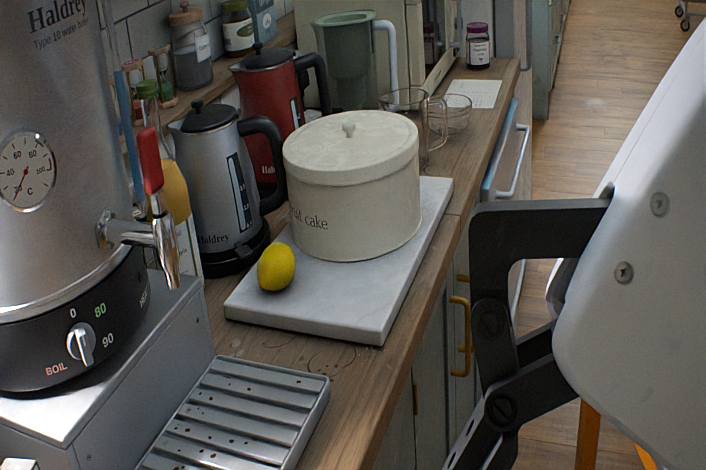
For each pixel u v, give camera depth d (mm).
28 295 650
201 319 882
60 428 653
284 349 955
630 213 169
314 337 971
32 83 597
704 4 6683
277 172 1158
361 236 1056
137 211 772
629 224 169
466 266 1464
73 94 641
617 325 174
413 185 1092
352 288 1009
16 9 569
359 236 1056
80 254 676
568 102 4463
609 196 207
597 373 179
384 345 936
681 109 164
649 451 183
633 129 193
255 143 1322
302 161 1058
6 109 586
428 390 1191
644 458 775
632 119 4113
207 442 781
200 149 1084
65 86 630
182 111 1264
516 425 195
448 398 1339
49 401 691
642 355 173
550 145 3899
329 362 920
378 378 881
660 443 178
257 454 756
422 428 1135
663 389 173
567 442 2029
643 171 170
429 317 1037
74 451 658
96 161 682
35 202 616
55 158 633
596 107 4340
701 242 162
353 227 1050
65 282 669
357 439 795
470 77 1878
